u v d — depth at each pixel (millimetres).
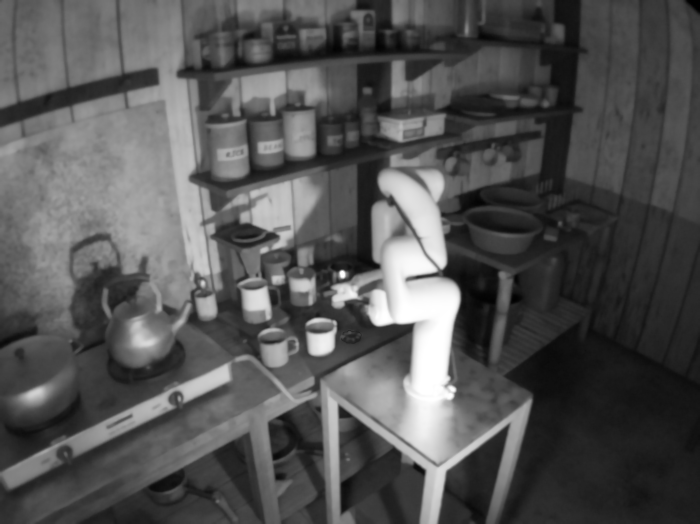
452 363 1423
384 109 2019
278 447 2094
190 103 1519
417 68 1933
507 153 2624
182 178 1618
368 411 1399
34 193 1321
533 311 2978
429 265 1273
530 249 2276
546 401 2708
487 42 1865
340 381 1499
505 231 2409
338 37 1640
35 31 1086
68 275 1503
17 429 1266
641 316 2852
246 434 1576
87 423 1287
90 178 1415
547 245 2316
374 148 1833
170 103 1470
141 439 1364
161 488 1923
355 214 2180
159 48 1357
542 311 2940
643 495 2179
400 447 1345
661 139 2327
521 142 2719
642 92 2281
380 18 1789
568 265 3103
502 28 1989
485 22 2028
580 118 2628
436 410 1397
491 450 2442
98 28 1206
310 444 2110
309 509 2193
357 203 2171
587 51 2343
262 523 1807
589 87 2497
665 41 2020
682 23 1866
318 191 2001
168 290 1765
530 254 2234
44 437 1244
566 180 2872
